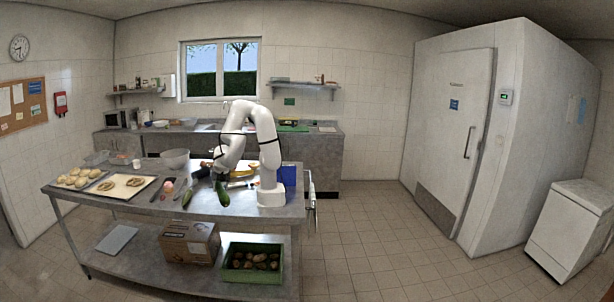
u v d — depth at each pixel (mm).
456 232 2108
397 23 2941
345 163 3523
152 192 1063
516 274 1501
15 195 935
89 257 1110
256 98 3202
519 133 1444
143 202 954
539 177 1629
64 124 1762
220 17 2689
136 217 2104
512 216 1723
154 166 1412
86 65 2022
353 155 3495
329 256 1943
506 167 1526
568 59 1281
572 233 1186
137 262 1252
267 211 1025
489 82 1646
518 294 1276
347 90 3185
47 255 1066
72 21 1527
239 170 1364
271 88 2829
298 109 3204
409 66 3148
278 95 3116
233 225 2277
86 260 1069
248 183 1294
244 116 922
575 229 1161
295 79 3071
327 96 3186
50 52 1312
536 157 1547
